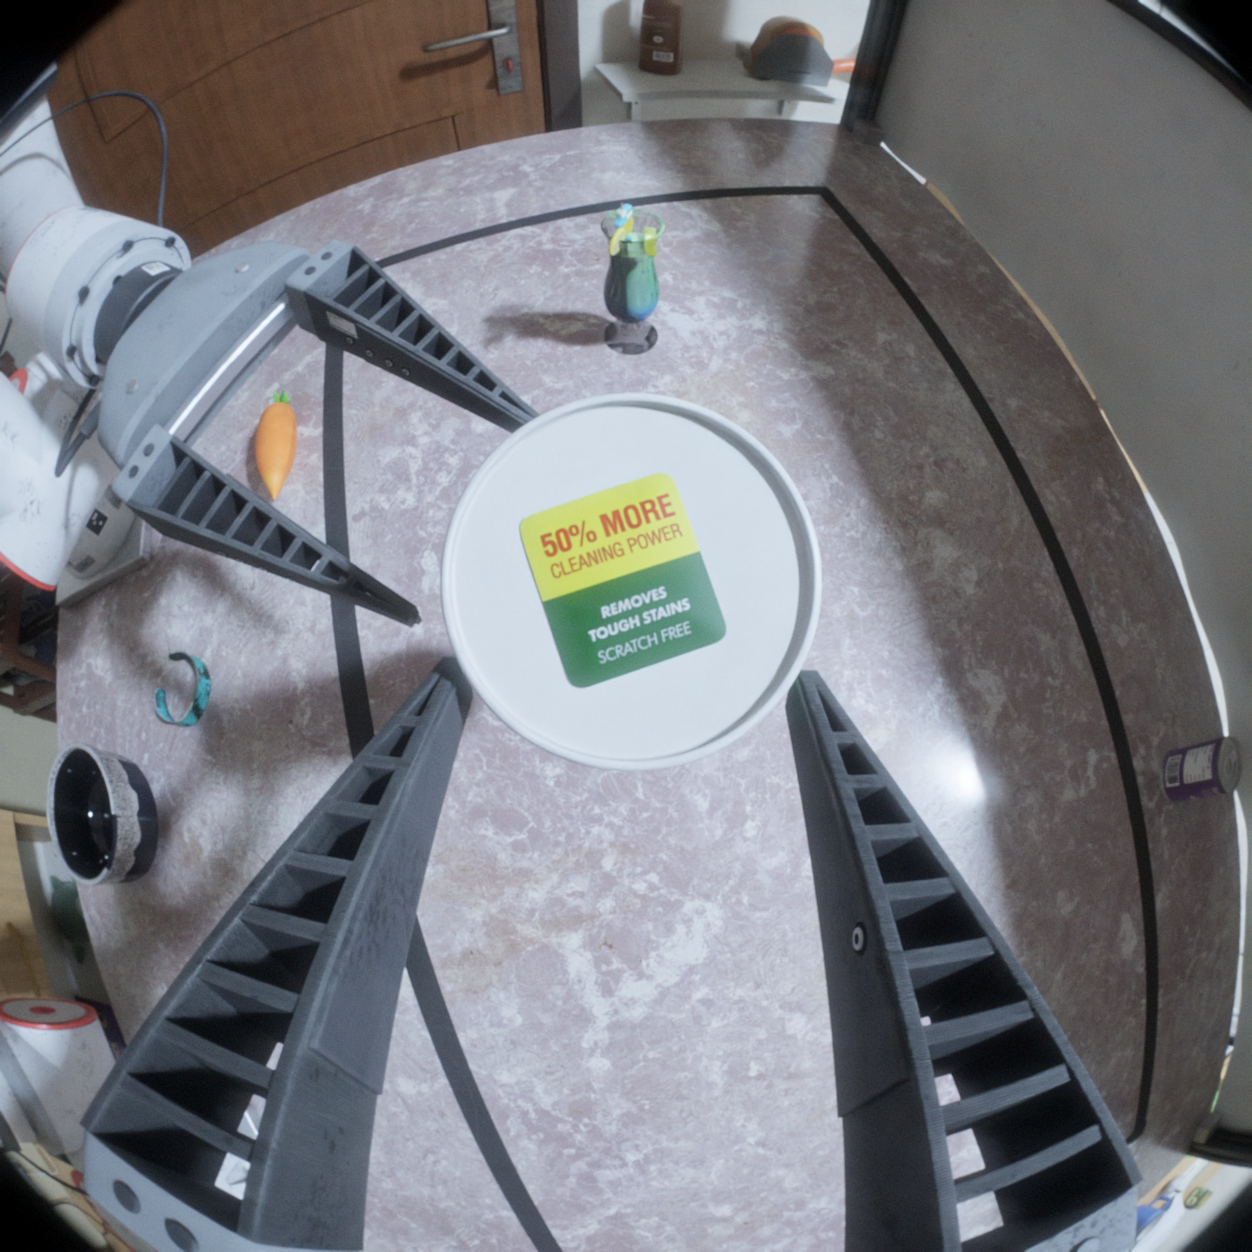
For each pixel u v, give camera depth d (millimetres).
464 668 102
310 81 527
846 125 688
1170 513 480
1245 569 374
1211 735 426
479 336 522
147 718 414
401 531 464
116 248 130
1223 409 345
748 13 599
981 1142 50
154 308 146
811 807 94
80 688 417
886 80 575
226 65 389
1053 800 412
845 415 504
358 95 605
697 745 104
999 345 546
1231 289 259
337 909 62
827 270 563
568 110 782
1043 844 402
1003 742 425
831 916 77
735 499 107
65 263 120
